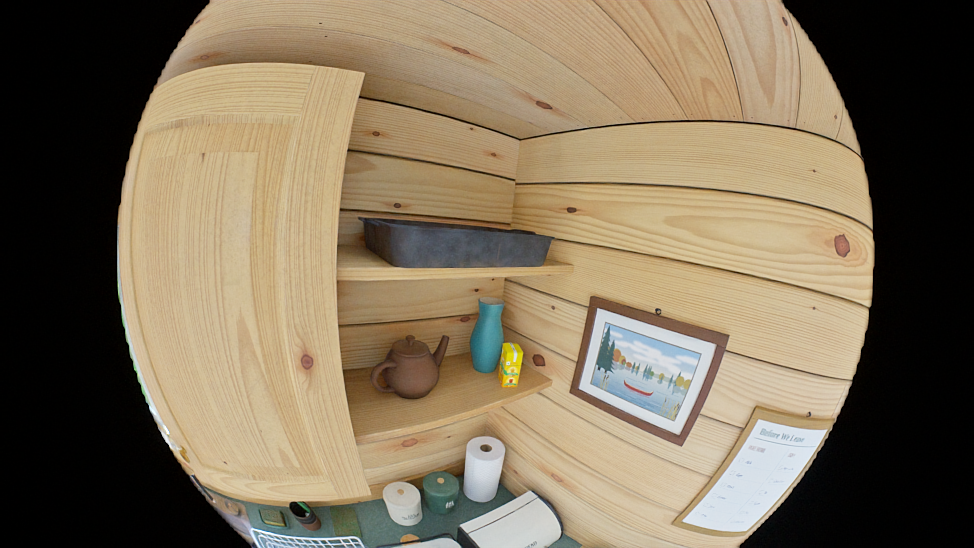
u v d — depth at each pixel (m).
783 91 0.178
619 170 0.591
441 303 0.776
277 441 0.252
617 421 0.557
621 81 0.387
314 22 0.232
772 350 0.295
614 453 0.545
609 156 0.611
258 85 0.195
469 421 0.911
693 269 0.456
